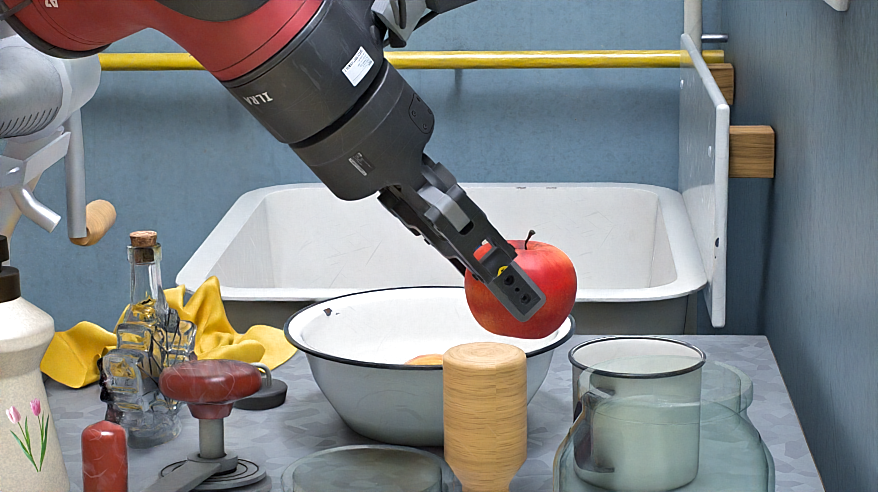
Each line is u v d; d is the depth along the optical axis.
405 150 1.051
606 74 2.226
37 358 1.125
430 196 1.051
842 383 1.251
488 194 2.108
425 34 2.229
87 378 1.403
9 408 1.119
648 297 1.640
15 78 1.236
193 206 2.296
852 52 1.209
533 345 1.344
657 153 2.245
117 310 2.334
